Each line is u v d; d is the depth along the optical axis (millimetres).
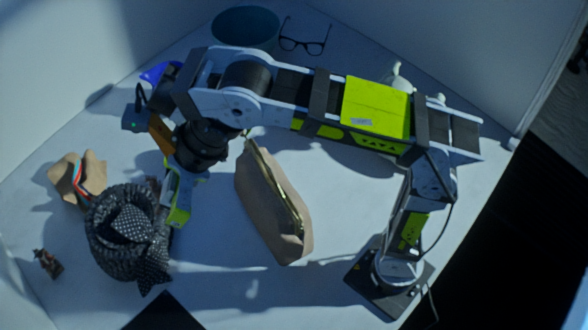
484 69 999
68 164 910
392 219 691
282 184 798
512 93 975
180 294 809
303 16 1282
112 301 790
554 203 1245
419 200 530
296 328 780
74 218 888
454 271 1669
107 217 813
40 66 861
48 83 912
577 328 55
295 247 784
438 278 1654
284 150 1004
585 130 1161
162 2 1068
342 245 878
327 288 827
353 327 782
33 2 737
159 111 477
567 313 1378
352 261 859
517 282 1628
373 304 804
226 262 852
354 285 815
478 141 451
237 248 869
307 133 451
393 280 751
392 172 978
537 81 890
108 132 1024
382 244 729
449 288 1628
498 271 1662
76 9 854
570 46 729
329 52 1191
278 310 800
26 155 969
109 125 1036
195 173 551
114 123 1040
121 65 1091
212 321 782
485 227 1466
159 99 465
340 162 990
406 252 657
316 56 1180
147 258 765
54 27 831
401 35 1135
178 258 852
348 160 993
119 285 810
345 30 1249
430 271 830
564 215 1234
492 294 1604
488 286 1626
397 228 595
